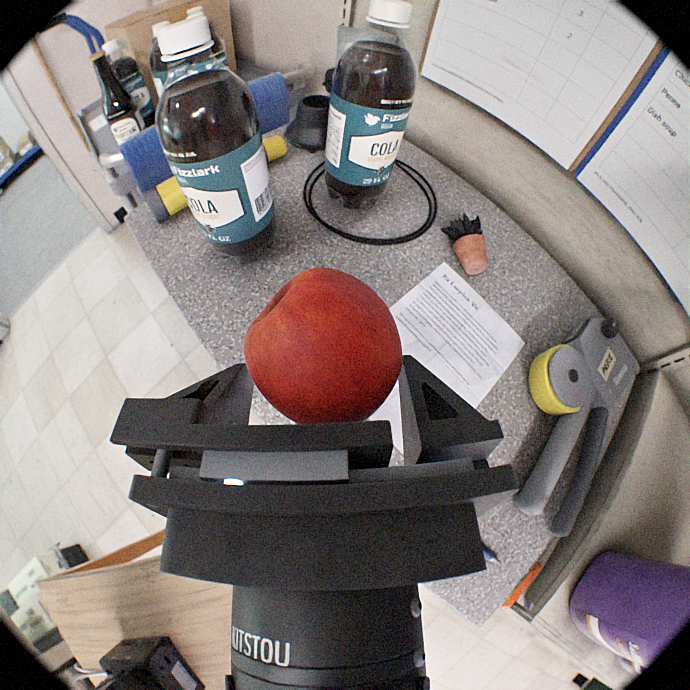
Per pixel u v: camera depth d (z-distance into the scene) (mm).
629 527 199
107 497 923
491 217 347
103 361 1109
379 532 61
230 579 53
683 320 215
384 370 105
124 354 1131
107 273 1253
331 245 308
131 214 309
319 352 95
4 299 1143
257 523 63
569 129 200
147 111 391
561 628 163
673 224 166
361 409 106
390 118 207
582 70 143
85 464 952
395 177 354
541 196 301
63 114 653
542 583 202
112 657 153
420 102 329
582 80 151
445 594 204
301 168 347
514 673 744
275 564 56
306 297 101
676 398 255
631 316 285
